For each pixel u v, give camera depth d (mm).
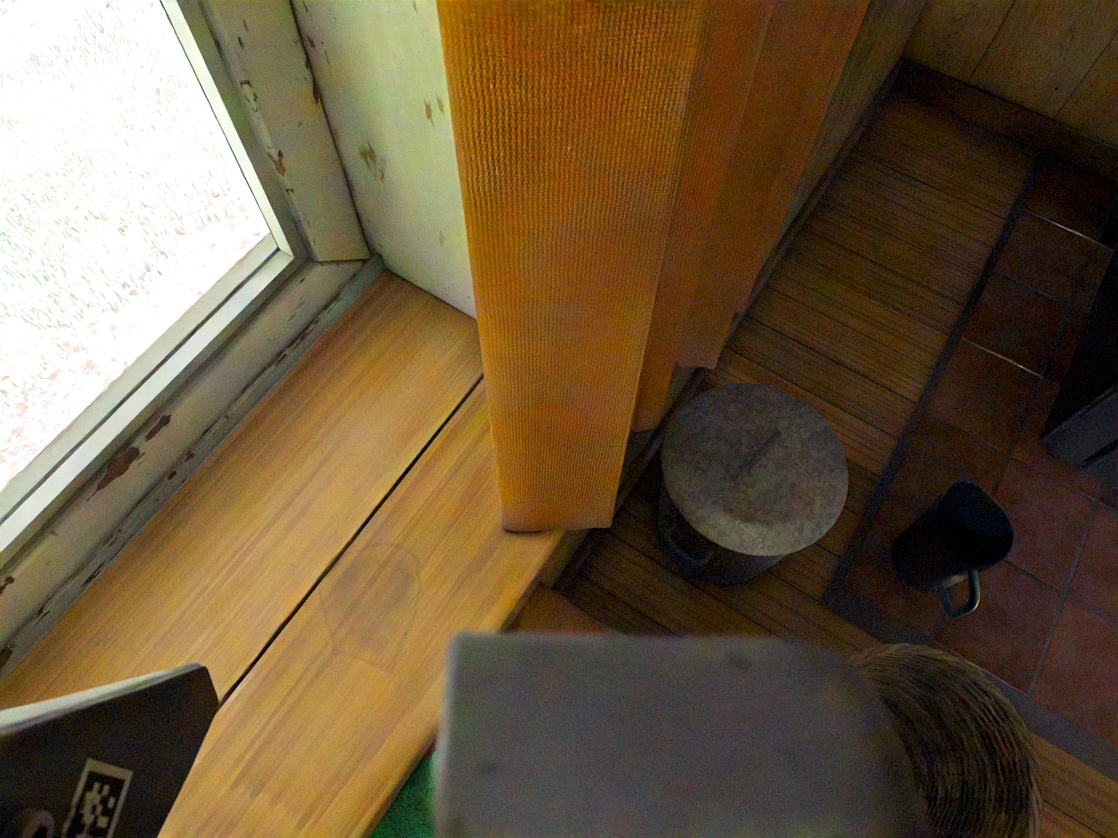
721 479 1012
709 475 1015
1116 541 1241
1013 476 1291
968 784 968
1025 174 1611
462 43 143
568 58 147
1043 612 1189
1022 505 1268
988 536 1130
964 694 940
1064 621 1183
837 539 1249
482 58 145
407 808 404
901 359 1403
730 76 220
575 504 371
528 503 361
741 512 993
